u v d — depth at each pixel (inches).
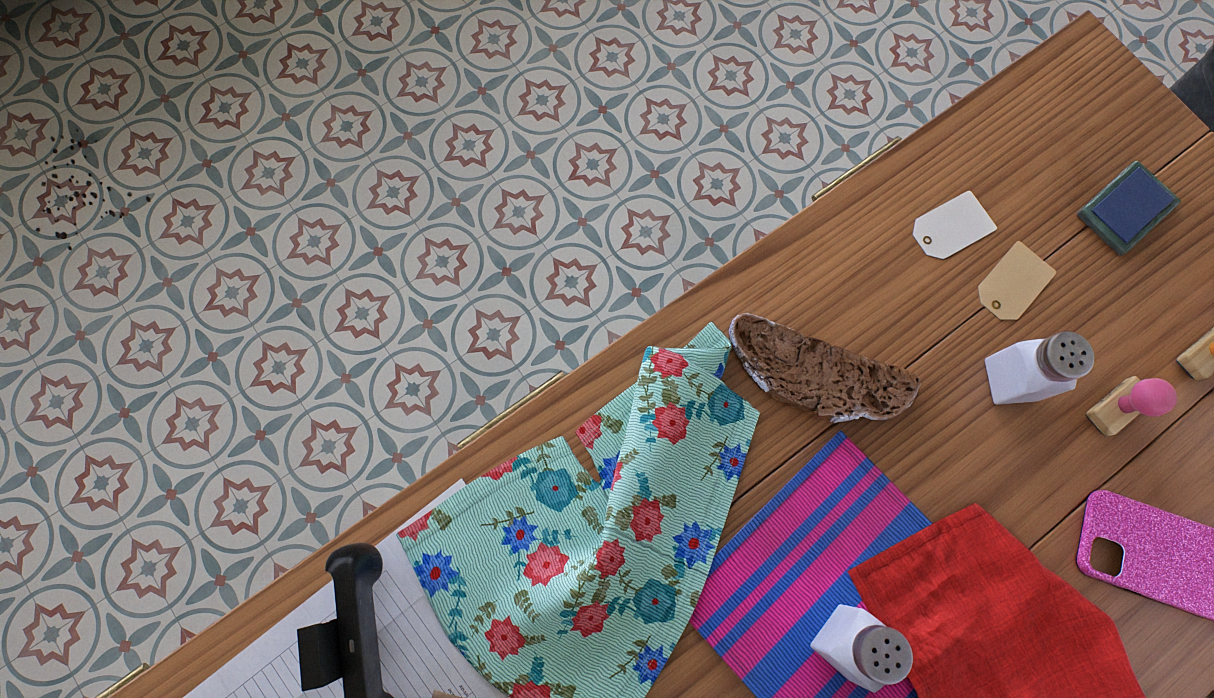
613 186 66.98
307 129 67.54
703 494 26.66
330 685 24.82
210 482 59.31
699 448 26.88
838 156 68.45
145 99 67.84
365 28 70.44
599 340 63.28
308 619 25.32
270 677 24.82
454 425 61.07
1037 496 27.15
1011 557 25.94
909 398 27.25
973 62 71.51
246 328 62.63
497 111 68.58
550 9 71.58
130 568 57.47
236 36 69.81
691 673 25.26
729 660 25.27
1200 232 30.09
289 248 64.56
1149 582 26.06
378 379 61.86
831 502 26.73
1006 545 26.04
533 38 70.69
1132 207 29.72
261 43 69.69
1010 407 27.98
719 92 69.79
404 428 60.88
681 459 26.53
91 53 68.89
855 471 27.04
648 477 25.84
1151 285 29.43
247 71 68.89
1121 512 26.66
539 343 63.06
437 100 68.69
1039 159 30.72
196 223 64.90
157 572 57.46
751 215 66.66
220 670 24.83
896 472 27.22
